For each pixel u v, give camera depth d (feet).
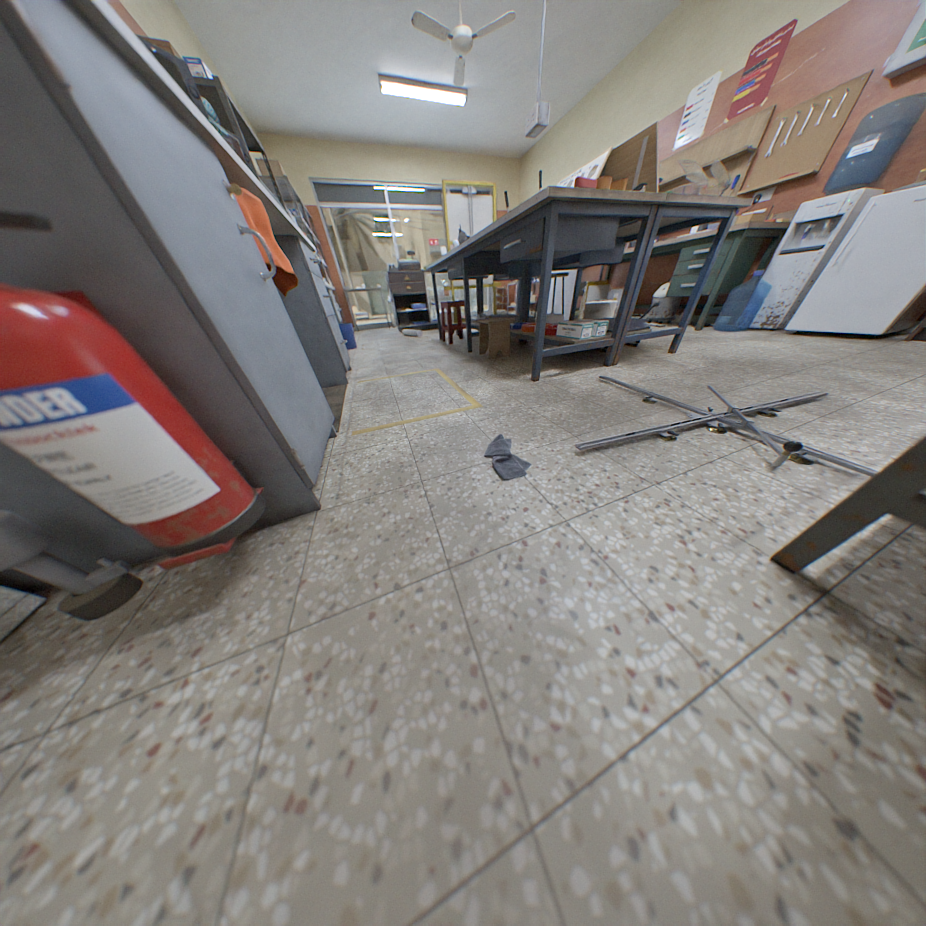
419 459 2.637
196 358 1.285
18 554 1.168
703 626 1.191
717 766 0.847
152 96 1.255
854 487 1.871
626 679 1.051
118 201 0.960
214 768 0.923
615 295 11.418
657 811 0.783
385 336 13.236
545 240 3.468
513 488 2.136
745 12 6.777
